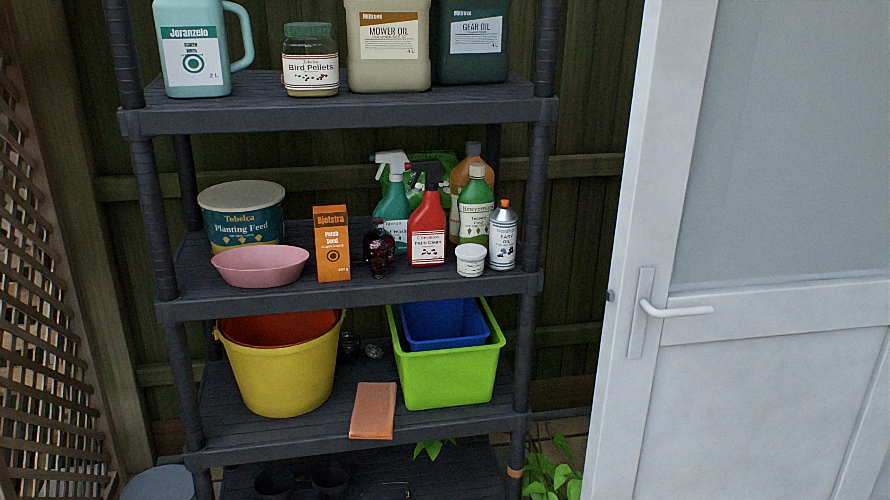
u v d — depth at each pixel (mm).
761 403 1560
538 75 1400
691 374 1483
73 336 1836
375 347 1997
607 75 2119
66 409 1863
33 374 1588
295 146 2018
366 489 2068
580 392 2635
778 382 1542
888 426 1652
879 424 1643
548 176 2172
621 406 1466
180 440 2364
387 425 1694
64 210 1884
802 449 1652
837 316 1469
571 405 2654
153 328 2172
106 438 2039
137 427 2222
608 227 2350
